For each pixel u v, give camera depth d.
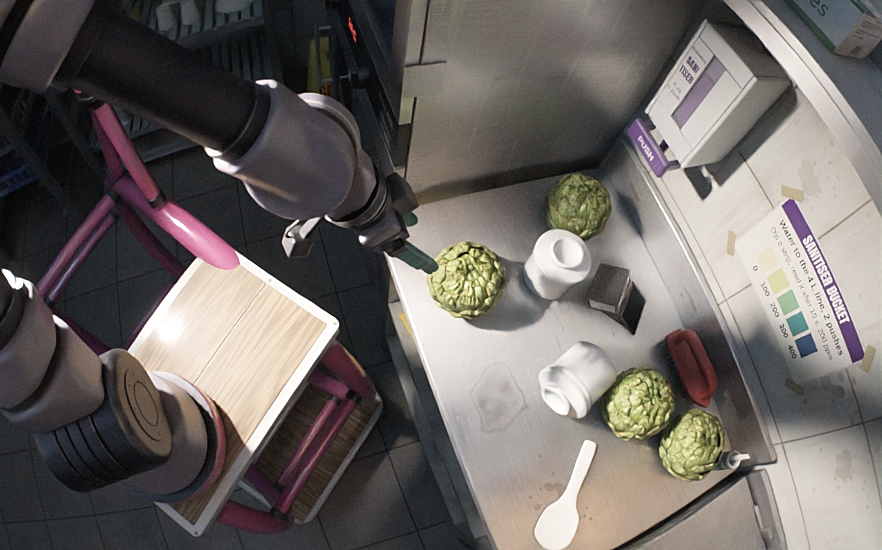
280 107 0.294
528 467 0.714
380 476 1.465
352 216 0.429
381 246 0.475
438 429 1.064
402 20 0.524
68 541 1.099
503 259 0.861
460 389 0.752
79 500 1.187
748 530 0.684
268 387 0.588
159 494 0.451
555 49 0.623
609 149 0.969
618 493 0.712
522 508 0.684
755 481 0.710
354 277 1.741
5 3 0.110
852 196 0.459
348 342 1.638
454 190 0.913
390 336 1.446
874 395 0.460
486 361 0.778
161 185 1.769
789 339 0.624
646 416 0.683
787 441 0.648
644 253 0.918
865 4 0.273
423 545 1.385
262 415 0.571
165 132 1.753
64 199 1.361
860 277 0.472
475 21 0.530
